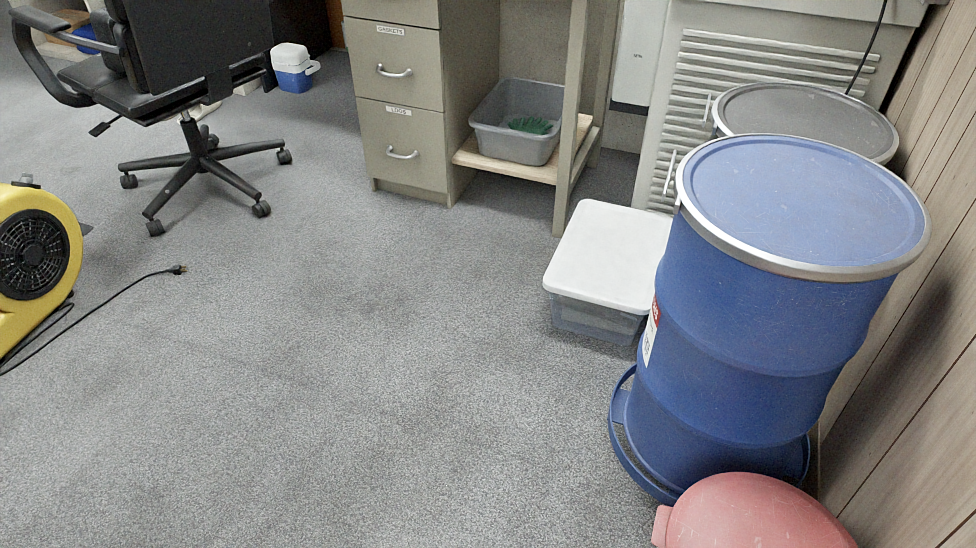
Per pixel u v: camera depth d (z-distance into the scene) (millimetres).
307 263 2052
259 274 2013
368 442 1557
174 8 1682
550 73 2463
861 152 1309
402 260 2062
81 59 3173
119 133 2671
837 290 920
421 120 2044
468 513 1421
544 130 2248
